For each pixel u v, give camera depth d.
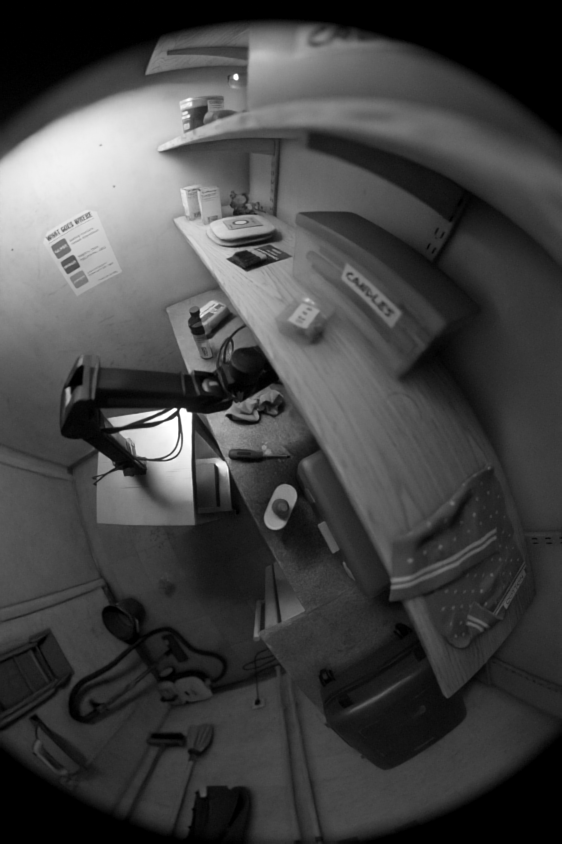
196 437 1.606
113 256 0.509
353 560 0.432
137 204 0.389
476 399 0.295
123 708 0.486
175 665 1.028
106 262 0.512
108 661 0.711
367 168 0.095
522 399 0.206
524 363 0.183
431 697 0.237
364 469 0.260
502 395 0.241
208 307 0.765
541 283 0.105
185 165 0.334
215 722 0.617
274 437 0.687
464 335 0.265
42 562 0.751
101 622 0.911
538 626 0.157
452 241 0.187
